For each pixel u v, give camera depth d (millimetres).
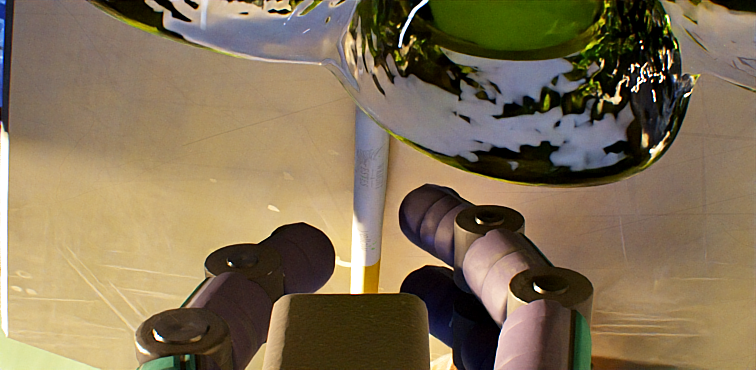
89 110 310
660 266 320
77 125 319
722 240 302
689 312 340
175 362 152
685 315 342
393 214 325
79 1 268
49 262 407
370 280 345
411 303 105
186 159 323
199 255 374
